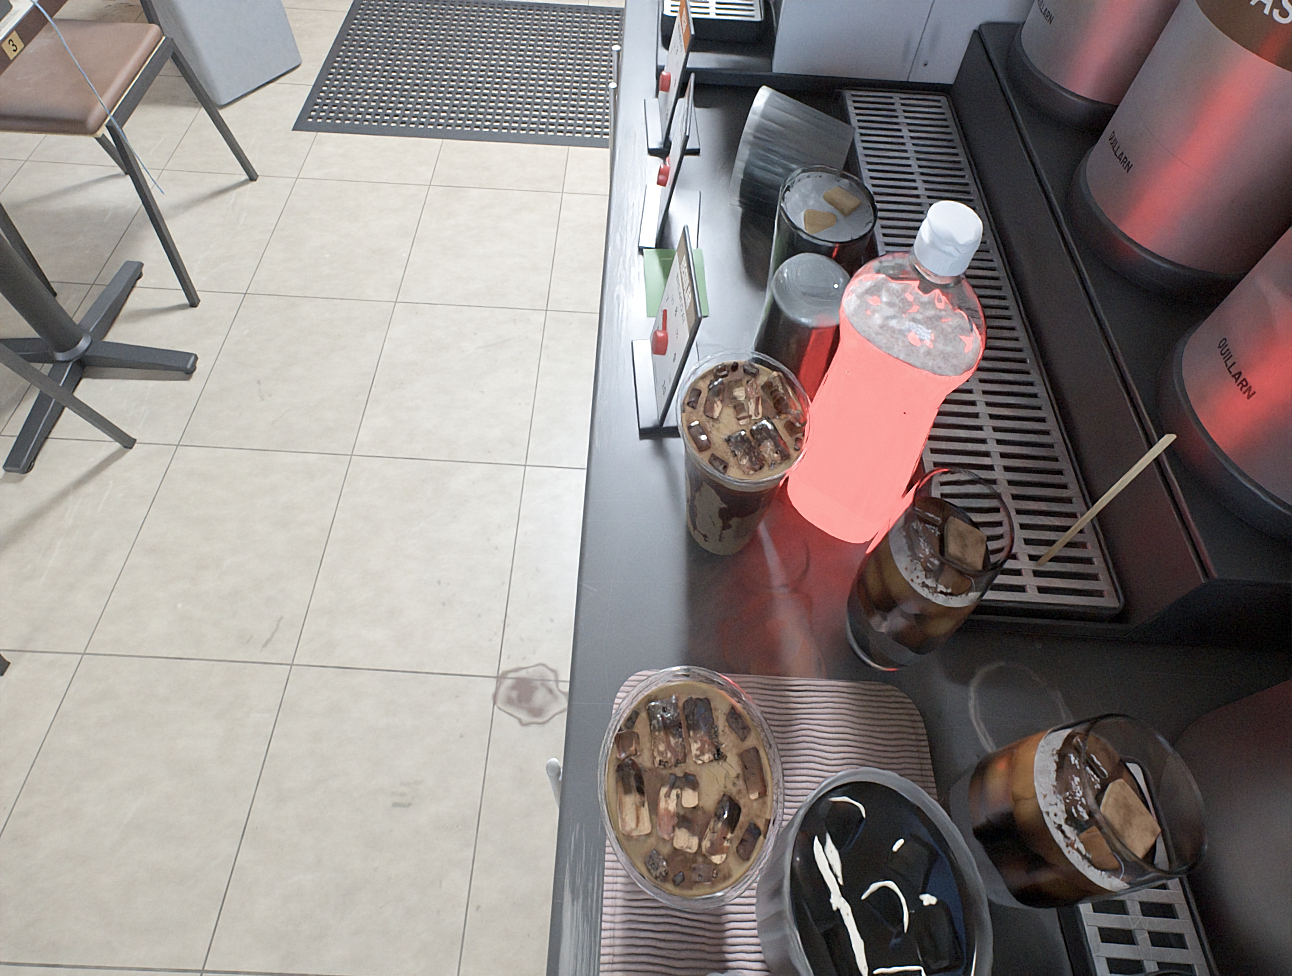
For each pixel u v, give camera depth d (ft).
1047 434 1.874
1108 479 1.665
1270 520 1.387
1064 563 1.623
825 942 1.045
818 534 1.761
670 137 2.552
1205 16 1.486
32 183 6.878
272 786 4.191
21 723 4.333
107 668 4.516
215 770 4.226
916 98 2.589
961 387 1.882
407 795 4.191
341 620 4.727
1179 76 1.553
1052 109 2.129
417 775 4.249
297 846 4.035
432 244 6.625
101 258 6.390
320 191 6.967
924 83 2.659
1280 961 1.185
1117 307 1.739
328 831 4.079
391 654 4.621
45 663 4.521
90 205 6.747
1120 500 1.622
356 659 4.596
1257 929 1.218
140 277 6.273
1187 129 1.558
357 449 5.427
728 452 1.424
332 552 4.978
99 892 3.897
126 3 8.633
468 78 8.014
